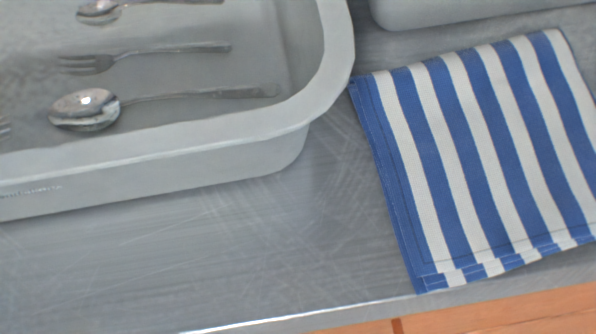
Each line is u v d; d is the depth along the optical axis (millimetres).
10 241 967
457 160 984
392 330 1062
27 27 1062
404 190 968
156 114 1017
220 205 979
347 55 878
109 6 1065
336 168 992
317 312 934
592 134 995
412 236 949
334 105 1021
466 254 943
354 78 1009
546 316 1103
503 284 949
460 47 1046
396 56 1043
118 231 969
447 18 1037
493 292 960
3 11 1071
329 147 1002
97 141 848
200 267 953
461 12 1032
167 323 931
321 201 978
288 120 853
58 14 1068
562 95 1010
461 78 1015
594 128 998
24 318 935
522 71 1021
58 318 935
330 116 1016
